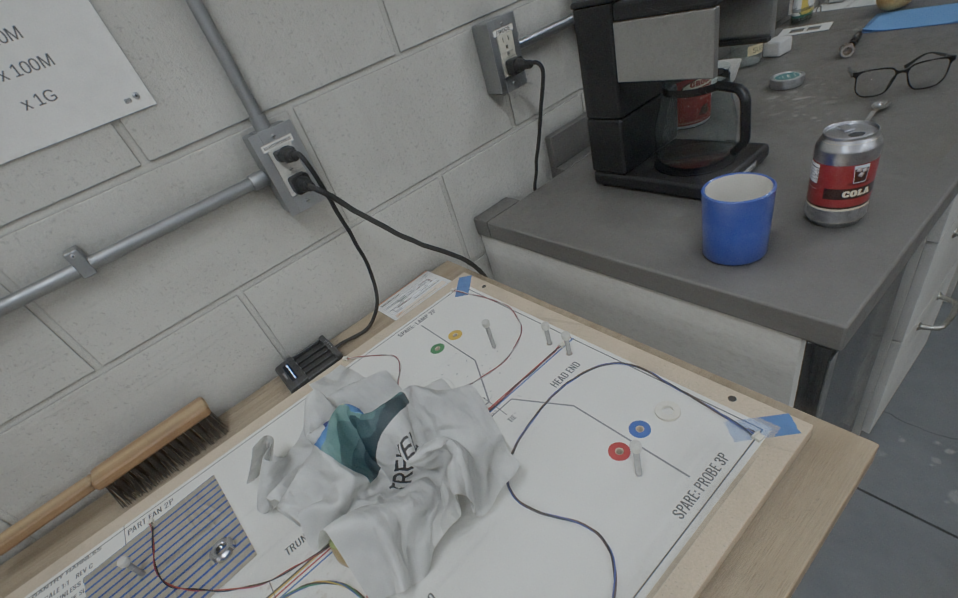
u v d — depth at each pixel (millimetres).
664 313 686
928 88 824
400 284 891
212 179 642
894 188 637
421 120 807
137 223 606
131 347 648
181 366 696
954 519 1066
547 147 1003
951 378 1321
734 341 616
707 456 442
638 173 823
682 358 713
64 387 615
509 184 978
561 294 866
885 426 1270
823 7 1516
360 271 829
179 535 549
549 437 509
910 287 910
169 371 688
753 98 1009
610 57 721
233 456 630
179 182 619
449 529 459
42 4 491
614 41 702
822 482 412
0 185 518
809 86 974
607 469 461
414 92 782
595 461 471
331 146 727
